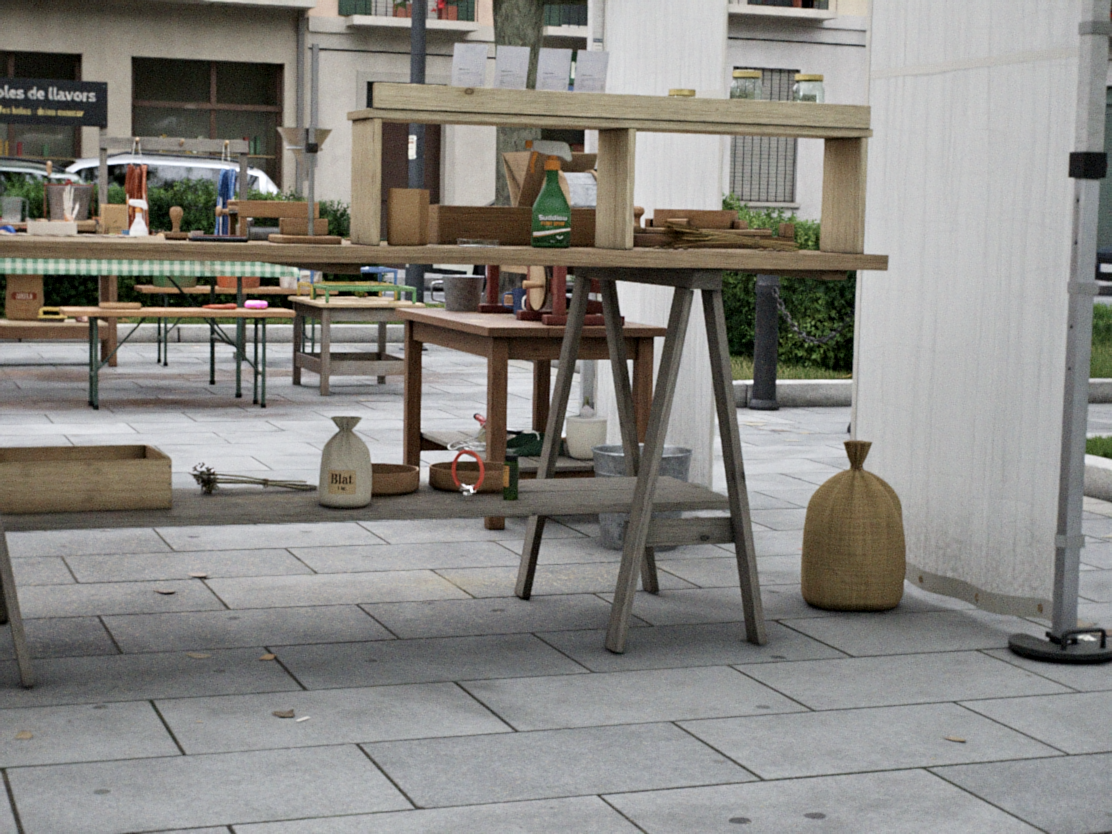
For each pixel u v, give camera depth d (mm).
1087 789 3313
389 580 5021
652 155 6573
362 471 4206
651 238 4504
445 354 12860
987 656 4310
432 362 12170
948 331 4833
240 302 9597
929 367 4931
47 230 4228
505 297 6680
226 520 4091
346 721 3637
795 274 4402
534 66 16133
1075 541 4311
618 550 5542
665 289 6508
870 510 4733
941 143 4858
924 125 4944
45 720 3594
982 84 4695
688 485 4698
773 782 3312
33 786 3188
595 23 6951
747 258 4197
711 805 3175
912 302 5012
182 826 3002
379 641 4316
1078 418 4283
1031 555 4527
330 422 8656
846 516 4724
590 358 5907
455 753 3441
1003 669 4188
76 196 11120
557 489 4578
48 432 8033
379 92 3904
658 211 4644
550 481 4710
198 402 9388
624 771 3355
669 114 4117
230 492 4406
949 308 4829
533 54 16107
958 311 4800
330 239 3949
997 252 4634
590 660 4180
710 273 4193
